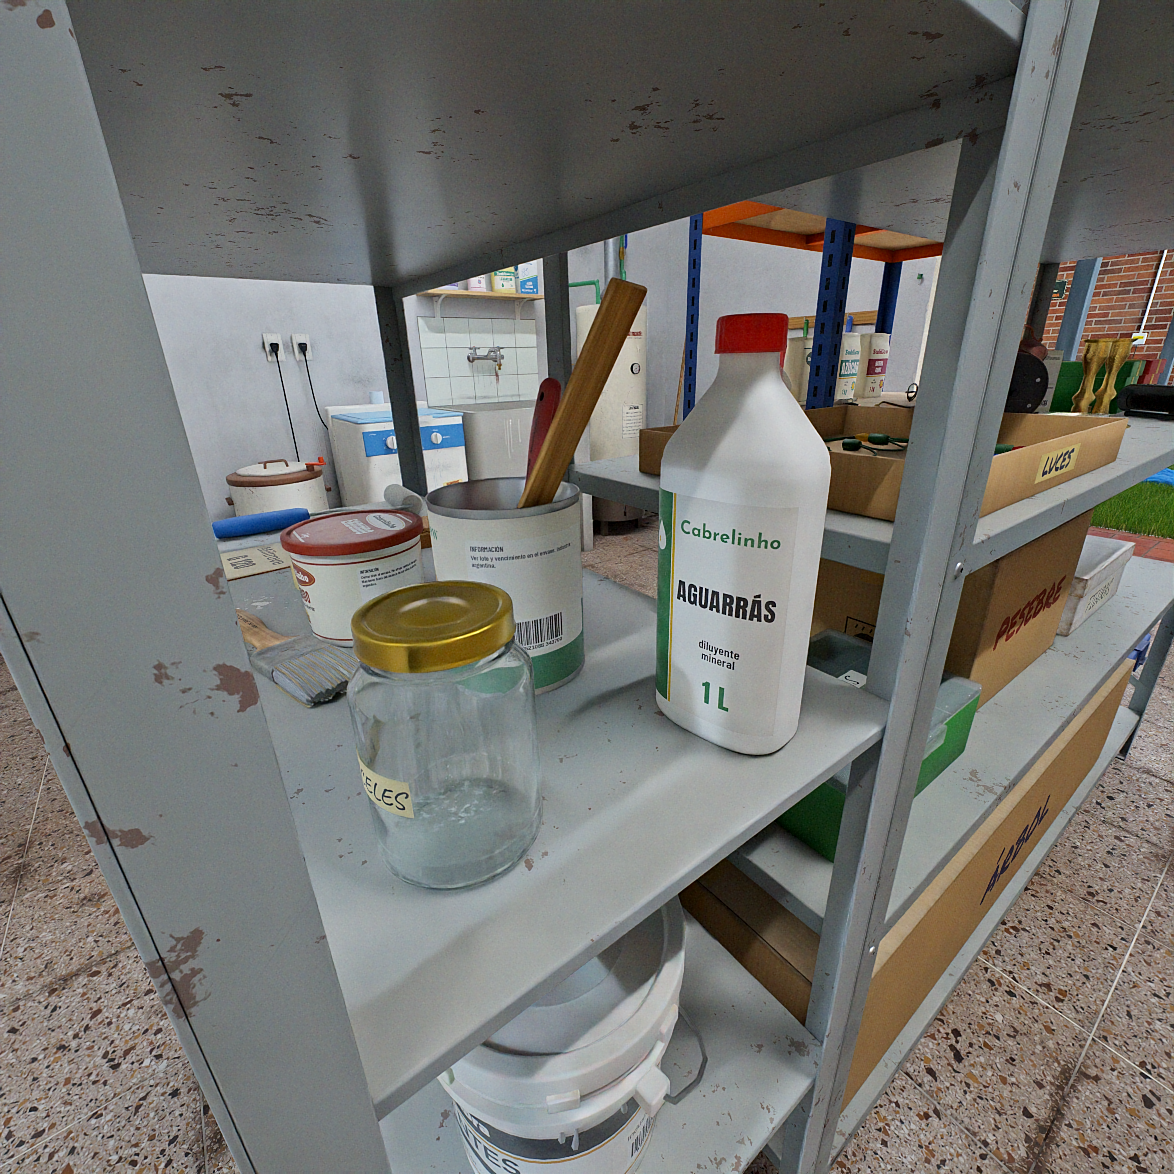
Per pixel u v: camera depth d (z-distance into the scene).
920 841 0.625
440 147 0.337
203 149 0.331
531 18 0.213
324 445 2.841
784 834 0.639
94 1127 0.854
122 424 0.098
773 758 0.340
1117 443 0.650
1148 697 1.486
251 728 0.125
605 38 0.228
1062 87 0.287
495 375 3.273
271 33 0.218
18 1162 0.818
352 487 2.650
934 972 0.846
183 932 0.129
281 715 0.394
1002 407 0.355
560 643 0.408
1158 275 5.779
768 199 0.797
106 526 0.101
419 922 0.245
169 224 0.498
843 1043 0.559
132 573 0.105
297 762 0.347
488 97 0.275
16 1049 0.955
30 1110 0.875
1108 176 0.730
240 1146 0.154
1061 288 6.410
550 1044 0.355
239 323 2.498
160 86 0.257
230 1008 0.141
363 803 0.313
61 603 0.100
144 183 0.388
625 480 0.635
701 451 0.299
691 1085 0.399
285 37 0.221
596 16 0.213
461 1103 0.369
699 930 0.640
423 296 2.927
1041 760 0.965
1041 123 0.265
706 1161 0.456
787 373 1.416
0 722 1.858
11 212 0.084
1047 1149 0.804
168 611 0.110
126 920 0.121
